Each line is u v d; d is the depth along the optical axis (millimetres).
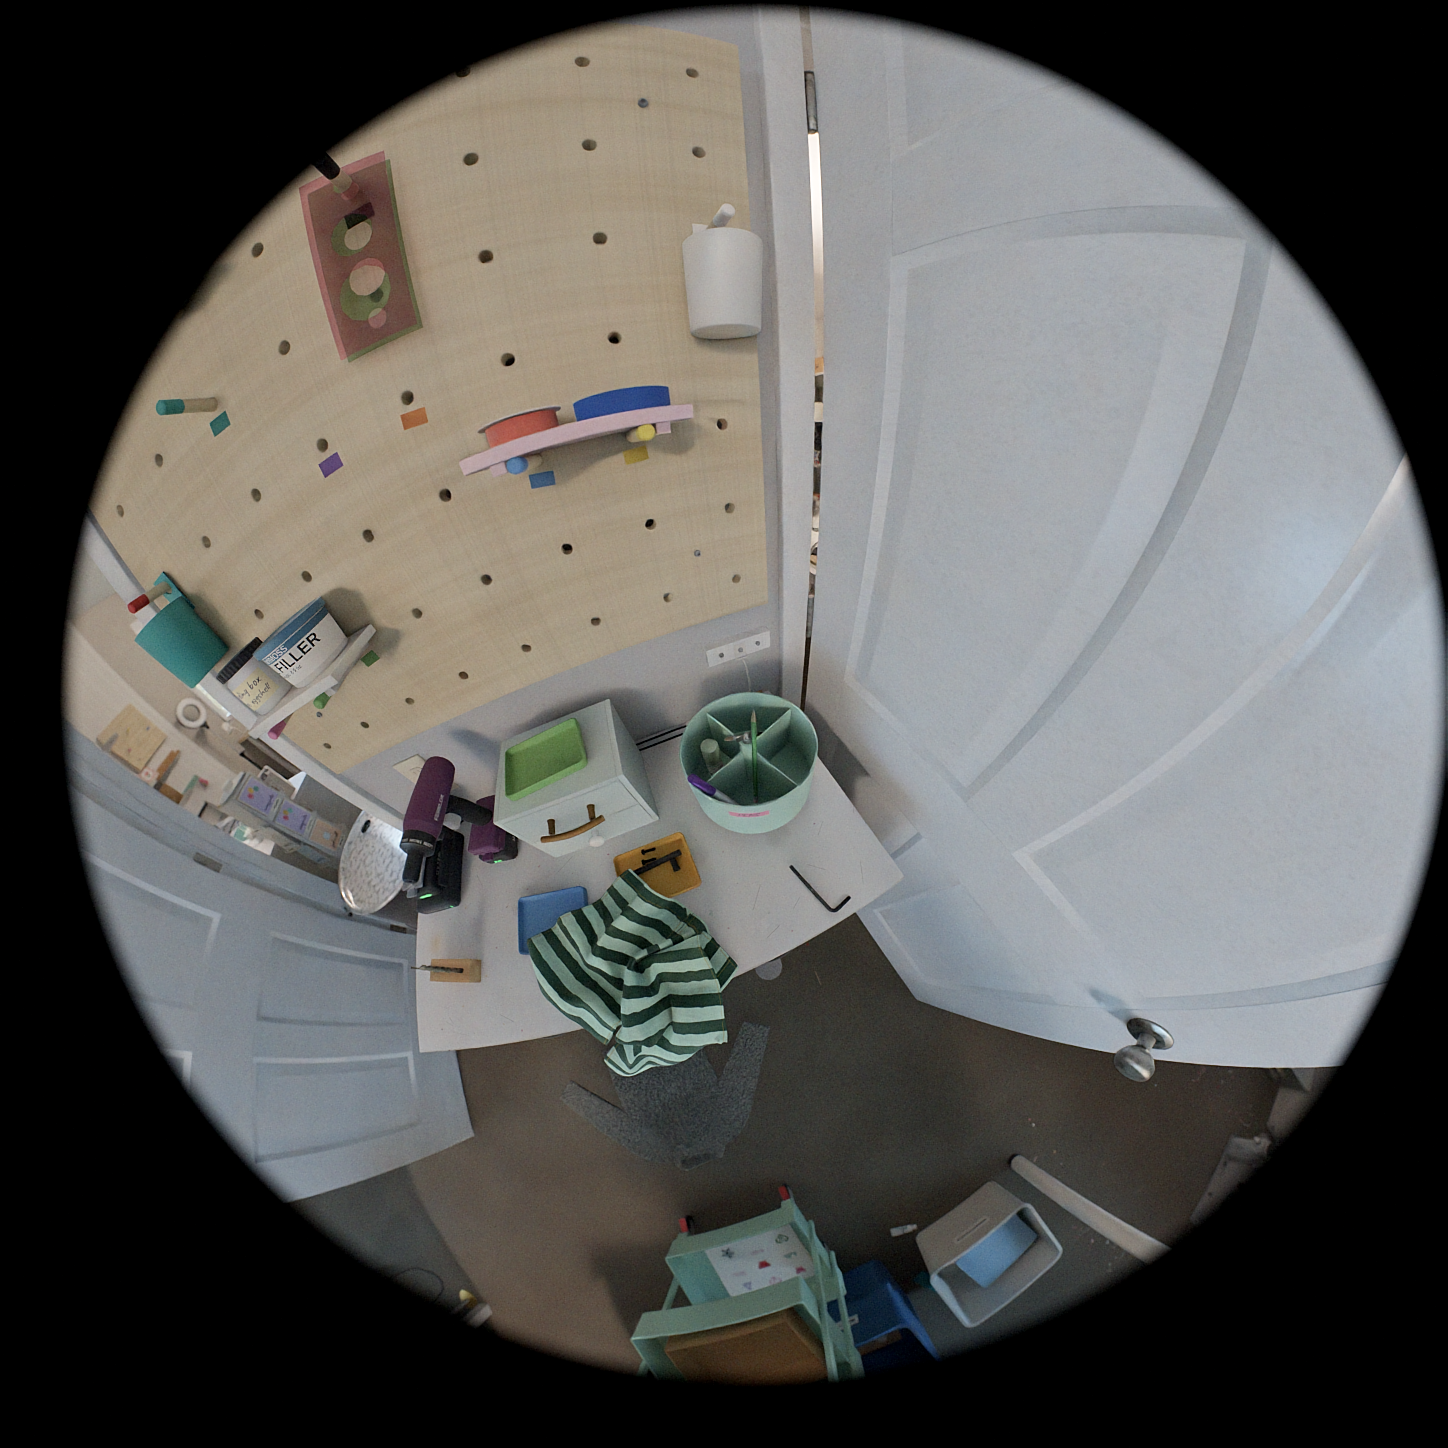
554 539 273
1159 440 73
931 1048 608
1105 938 185
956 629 304
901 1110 471
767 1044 692
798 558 461
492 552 246
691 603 409
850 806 467
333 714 215
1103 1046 149
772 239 140
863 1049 649
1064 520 159
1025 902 294
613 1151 379
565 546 312
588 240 92
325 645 146
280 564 106
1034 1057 475
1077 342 78
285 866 318
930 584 313
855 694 539
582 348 163
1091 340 70
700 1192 299
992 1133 326
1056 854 249
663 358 198
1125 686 154
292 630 111
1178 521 85
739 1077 605
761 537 387
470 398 145
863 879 384
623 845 435
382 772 330
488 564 251
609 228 89
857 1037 682
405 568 200
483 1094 418
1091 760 195
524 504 235
